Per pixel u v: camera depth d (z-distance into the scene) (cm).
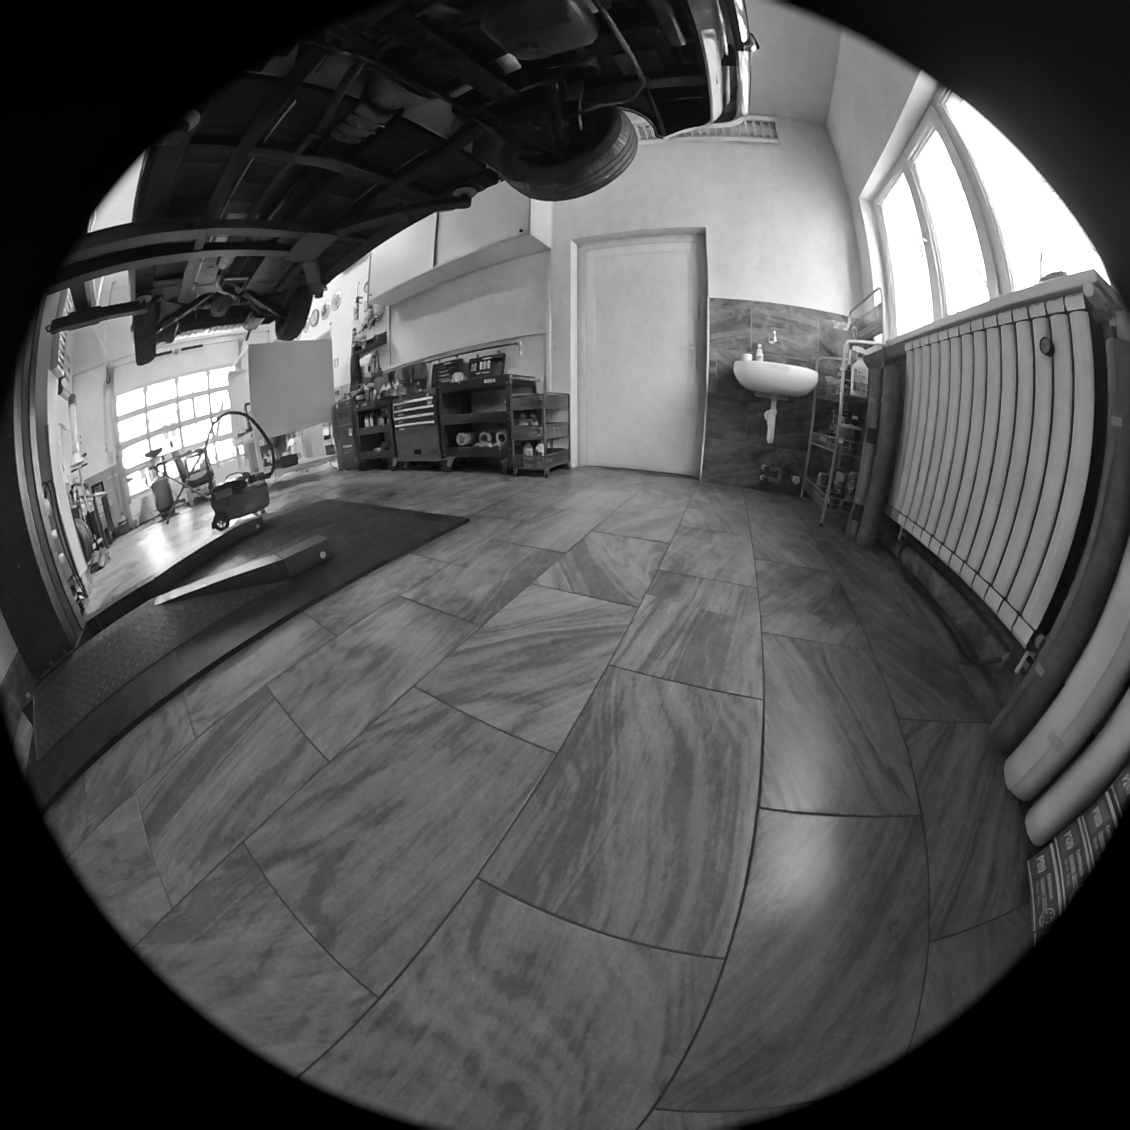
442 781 44.0
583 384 262.8
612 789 44.5
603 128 56.2
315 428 452.4
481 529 149.1
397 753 47.6
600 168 69.7
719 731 53.5
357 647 72.6
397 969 14.6
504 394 281.9
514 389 276.1
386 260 223.7
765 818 36.3
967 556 60.7
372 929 19.0
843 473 157.5
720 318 188.5
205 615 68.3
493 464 316.4
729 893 26.6
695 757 48.9
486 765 47.9
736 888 27.1
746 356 185.4
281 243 76.2
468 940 21.2
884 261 100.1
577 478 247.8
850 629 76.9
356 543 130.8
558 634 81.4
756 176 116.4
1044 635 26.2
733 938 20.3
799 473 211.6
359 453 336.5
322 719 50.8
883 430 108.3
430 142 52.9
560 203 181.2
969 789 24.2
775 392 169.0
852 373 124.2
